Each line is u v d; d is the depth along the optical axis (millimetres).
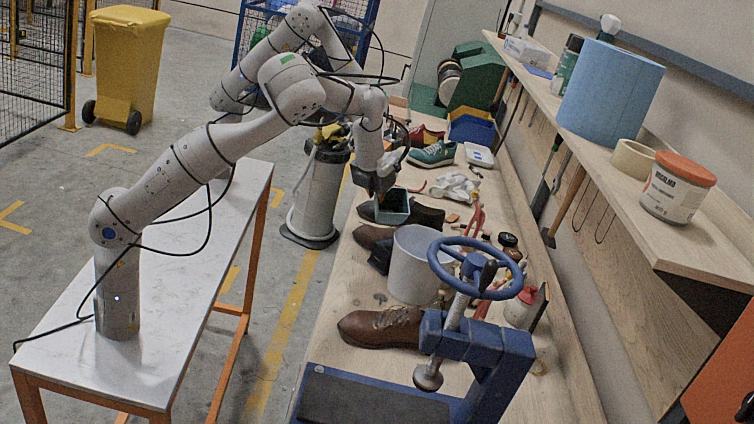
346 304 1300
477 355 852
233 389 2038
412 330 1182
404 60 7257
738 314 690
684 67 1061
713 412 560
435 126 2854
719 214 818
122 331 1008
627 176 930
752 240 717
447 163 2351
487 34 2570
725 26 981
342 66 1458
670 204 744
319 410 947
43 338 952
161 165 853
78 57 4662
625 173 940
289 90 819
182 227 1440
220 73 5779
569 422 1106
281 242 3085
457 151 2571
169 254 938
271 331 2401
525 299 1364
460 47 3598
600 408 1041
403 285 1340
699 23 1091
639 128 1096
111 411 1765
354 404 982
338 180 3015
